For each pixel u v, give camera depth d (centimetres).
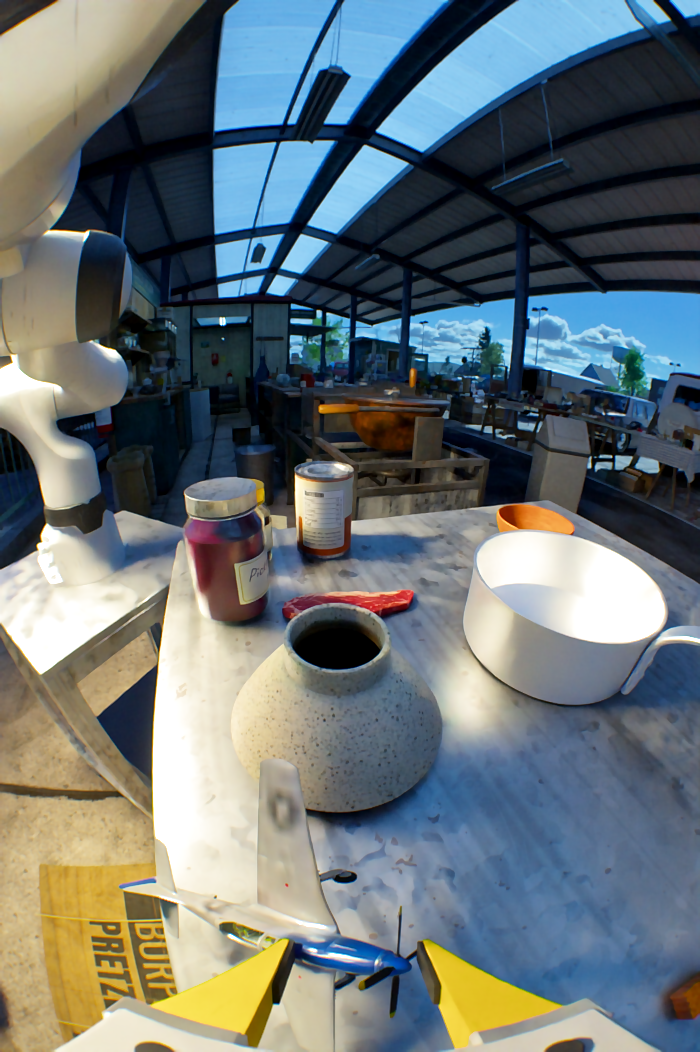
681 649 28.9
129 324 261.6
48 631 38.9
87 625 41.9
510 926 9.8
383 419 140.8
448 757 21.5
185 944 8.2
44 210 9.8
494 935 9.5
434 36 135.4
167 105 200.1
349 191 593.8
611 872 11.2
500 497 316.8
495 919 10.4
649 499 352.5
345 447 189.2
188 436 437.7
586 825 14.9
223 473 352.1
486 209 539.9
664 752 18.3
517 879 12.6
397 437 145.6
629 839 12.9
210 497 29.7
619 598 33.5
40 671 32.2
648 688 25.0
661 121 126.4
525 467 436.0
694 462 281.2
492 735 23.0
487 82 197.8
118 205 310.9
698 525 281.4
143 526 73.0
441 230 695.8
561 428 232.8
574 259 585.4
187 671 27.6
